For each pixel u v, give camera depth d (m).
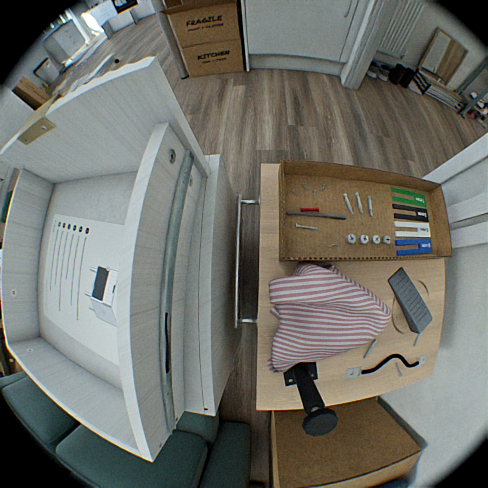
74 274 0.217
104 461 0.197
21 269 0.176
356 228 0.292
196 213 0.249
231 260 0.398
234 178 0.849
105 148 0.169
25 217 0.183
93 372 0.193
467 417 0.138
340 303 0.226
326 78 0.965
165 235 0.173
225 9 0.498
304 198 0.301
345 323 0.233
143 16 1.509
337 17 0.492
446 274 0.386
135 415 0.103
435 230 0.285
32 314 0.190
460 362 0.255
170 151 0.158
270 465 0.459
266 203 0.306
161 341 0.160
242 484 0.290
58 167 0.189
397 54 0.844
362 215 0.295
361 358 0.262
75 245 0.224
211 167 0.259
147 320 0.142
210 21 0.570
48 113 0.083
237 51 0.814
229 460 0.400
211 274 0.238
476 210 0.243
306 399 0.172
